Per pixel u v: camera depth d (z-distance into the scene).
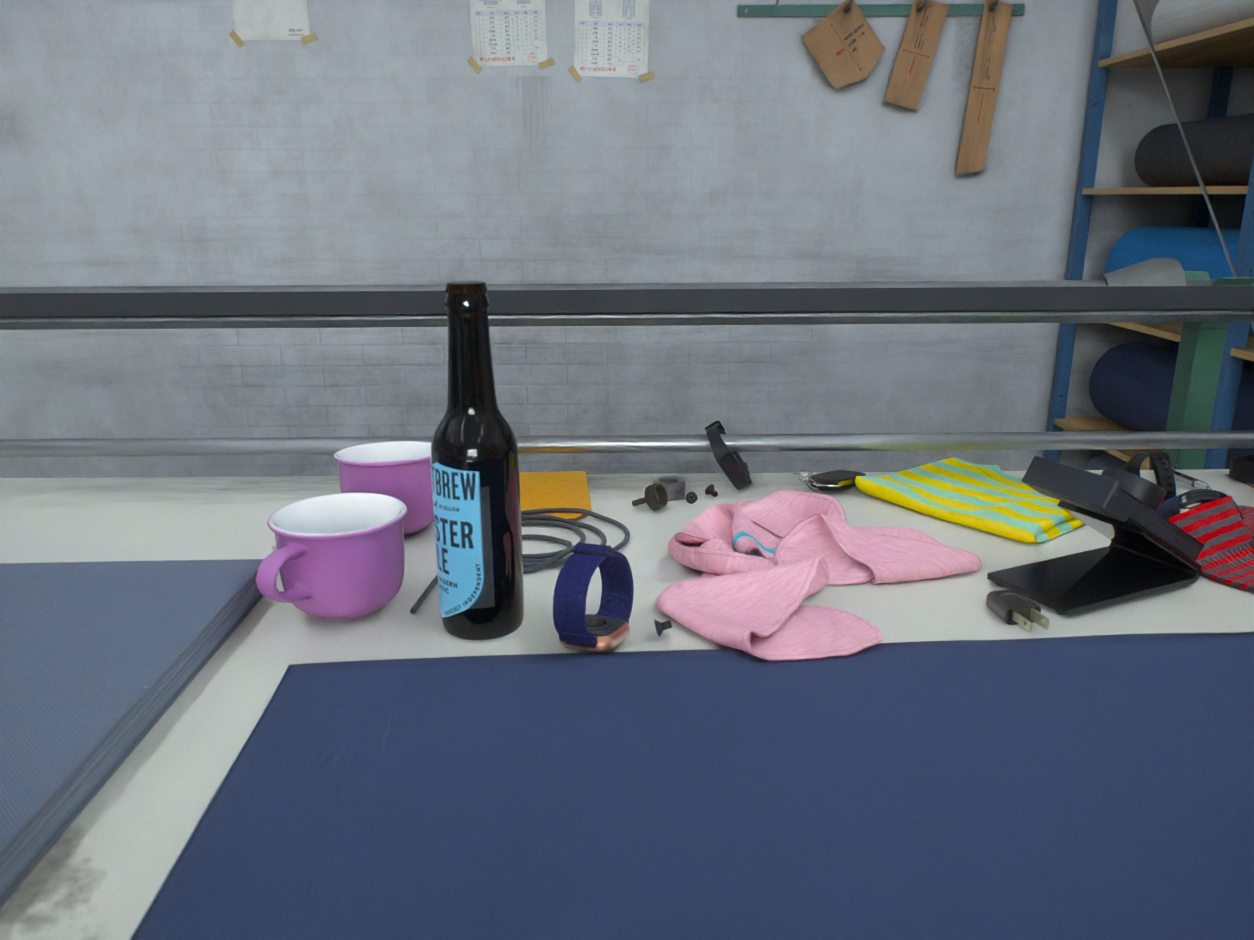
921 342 2.907
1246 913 0.373
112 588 0.643
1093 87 2.662
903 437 0.919
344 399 2.945
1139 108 2.724
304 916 0.374
